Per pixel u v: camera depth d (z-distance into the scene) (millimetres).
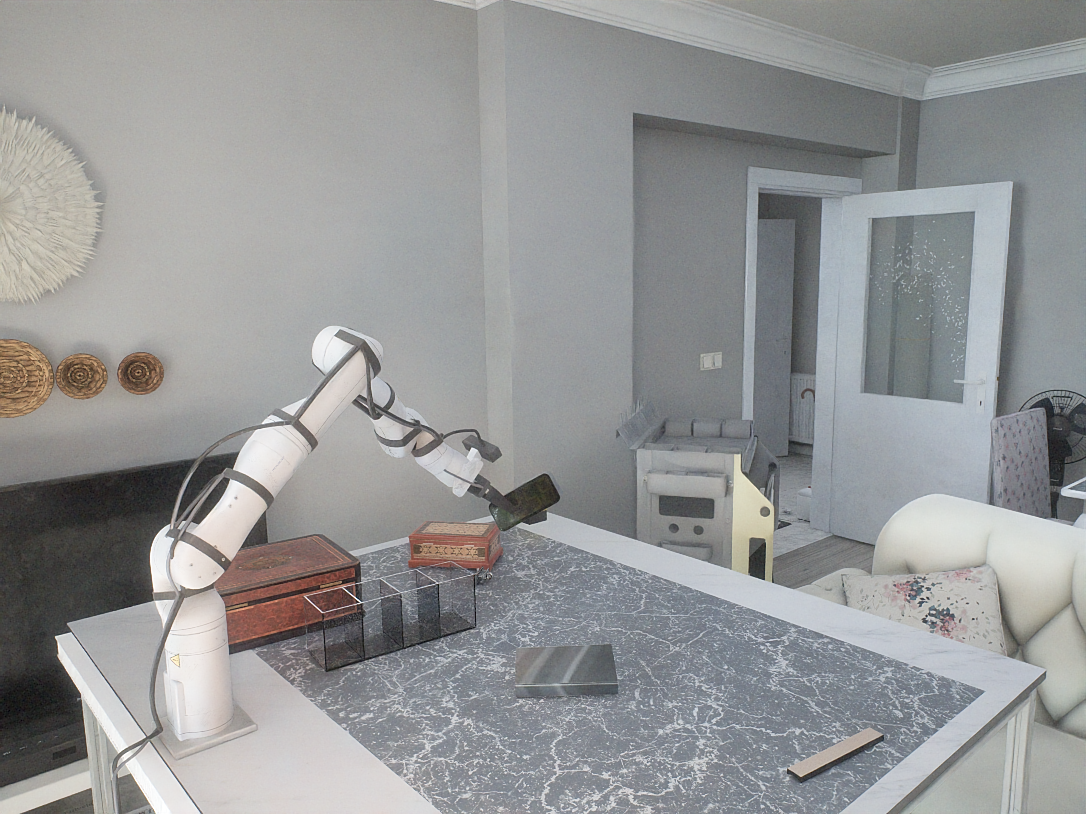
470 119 3010
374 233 2816
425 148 2905
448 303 3039
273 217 2589
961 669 1492
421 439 1774
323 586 1686
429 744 1278
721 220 4056
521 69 2936
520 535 2290
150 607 1828
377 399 1578
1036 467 3751
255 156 2532
